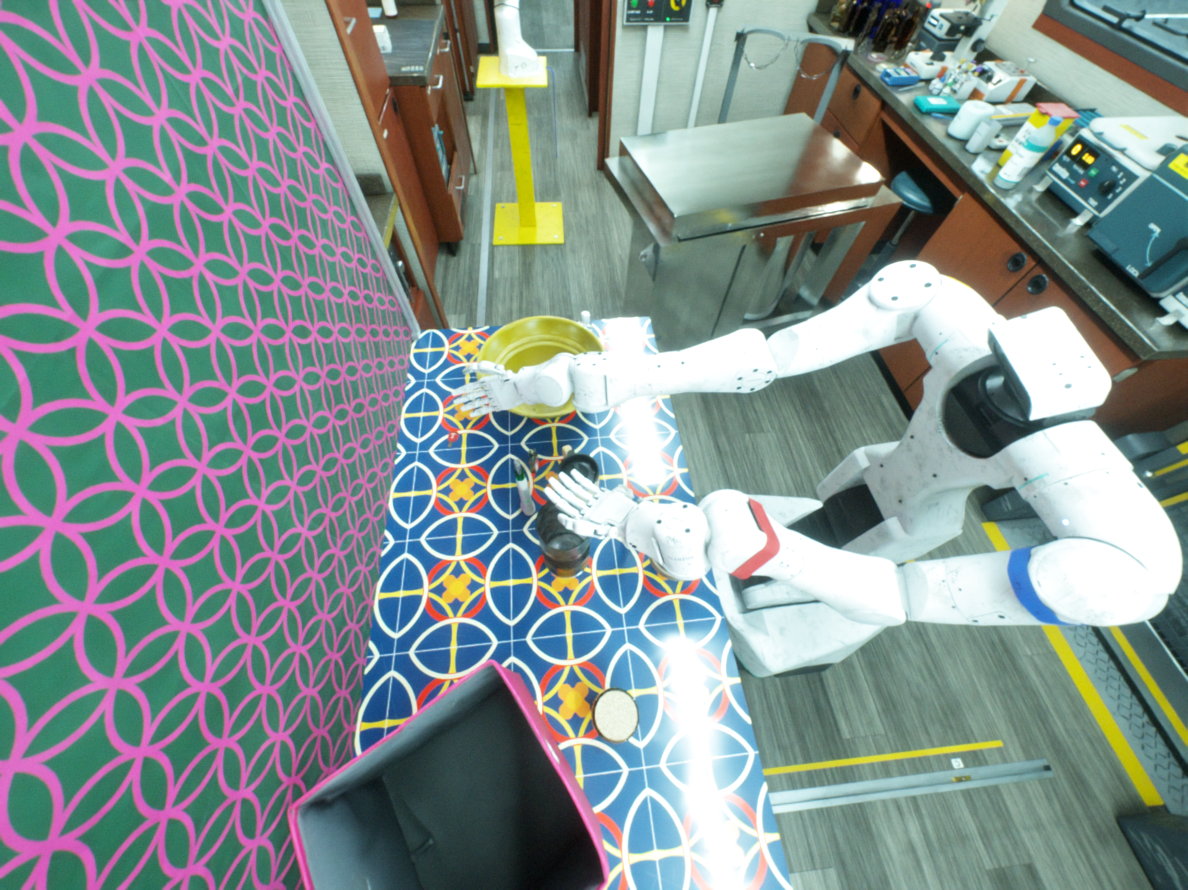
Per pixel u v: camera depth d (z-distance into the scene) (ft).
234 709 1.647
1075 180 4.761
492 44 14.065
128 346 1.347
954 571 2.023
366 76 5.420
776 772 4.545
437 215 8.070
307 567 2.180
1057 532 1.728
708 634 2.840
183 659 1.450
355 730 2.517
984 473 2.002
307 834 1.655
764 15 8.188
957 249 5.666
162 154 1.525
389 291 3.624
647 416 3.732
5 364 1.040
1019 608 1.793
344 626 2.487
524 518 3.228
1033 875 4.174
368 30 5.588
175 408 1.496
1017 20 6.505
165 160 1.536
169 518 1.440
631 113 9.360
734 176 4.949
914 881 4.134
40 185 1.144
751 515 2.039
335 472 2.524
